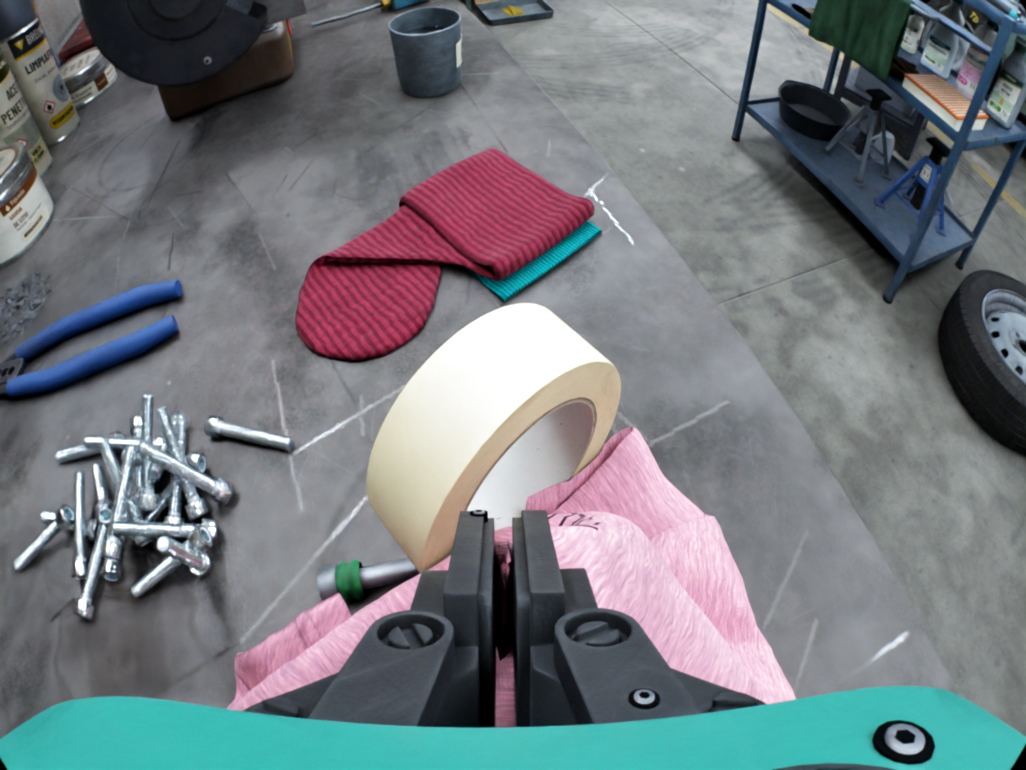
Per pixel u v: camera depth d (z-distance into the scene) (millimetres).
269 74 567
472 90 546
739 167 1983
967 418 1332
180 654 246
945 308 1498
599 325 363
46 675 230
